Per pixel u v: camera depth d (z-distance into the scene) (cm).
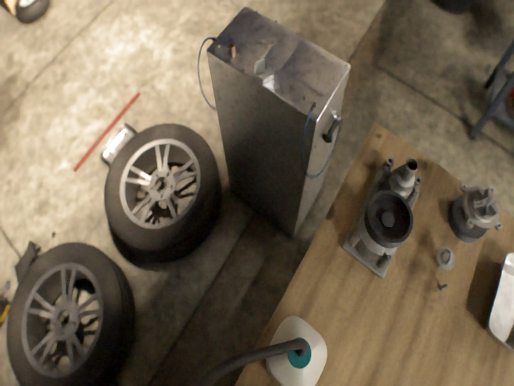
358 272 78.5
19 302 137.3
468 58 213.1
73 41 231.6
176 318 153.4
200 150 165.1
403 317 74.0
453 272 77.5
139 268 163.3
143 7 242.1
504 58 180.2
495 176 176.9
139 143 168.5
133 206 165.7
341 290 77.0
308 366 57.4
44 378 125.7
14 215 177.1
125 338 139.1
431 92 201.4
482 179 176.5
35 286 141.6
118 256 166.0
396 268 78.5
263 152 125.9
